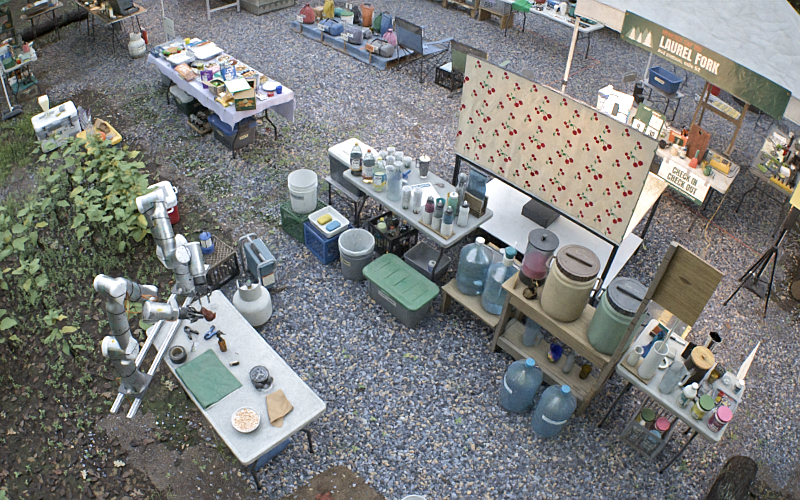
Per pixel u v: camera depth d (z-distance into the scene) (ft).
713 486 10.439
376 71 26.357
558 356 12.843
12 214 17.183
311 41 29.279
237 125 20.319
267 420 9.800
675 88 23.466
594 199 13.015
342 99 24.080
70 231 16.940
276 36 29.784
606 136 11.945
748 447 11.639
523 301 12.385
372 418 12.578
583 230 16.888
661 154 17.654
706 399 9.652
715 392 10.288
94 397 12.328
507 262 13.048
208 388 10.204
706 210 19.362
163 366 13.300
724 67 13.967
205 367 10.574
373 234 17.002
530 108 13.159
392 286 14.443
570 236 16.642
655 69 24.141
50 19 32.347
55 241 16.266
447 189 15.281
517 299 12.514
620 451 11.900
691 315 8.922
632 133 11.387
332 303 15.275
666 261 8.794
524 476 11.513
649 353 10.299
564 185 13.526
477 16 33.887
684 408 10.049
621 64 29.855
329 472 11.487
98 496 10.364
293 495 11.005
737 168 17.401
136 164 16.006
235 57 27.529
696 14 15.094
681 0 15.505
